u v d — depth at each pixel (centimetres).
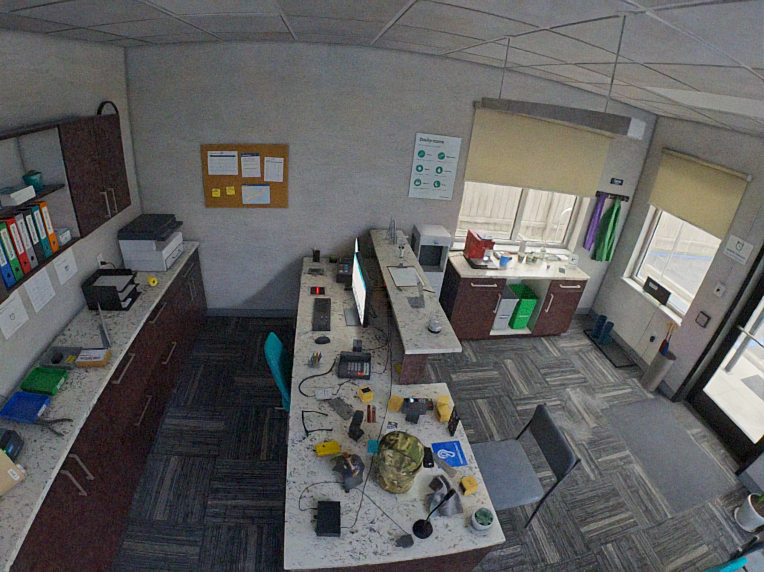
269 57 254.3
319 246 348.2
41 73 144.7
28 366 153.6
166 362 242.1
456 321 353.1
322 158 305.2
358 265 253.6
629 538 184.2
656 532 185.3
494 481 184.0
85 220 173.3
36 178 136.9
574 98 301.4
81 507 125.9
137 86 244.7
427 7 130.4
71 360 166.4
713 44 81.1
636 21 88.1
